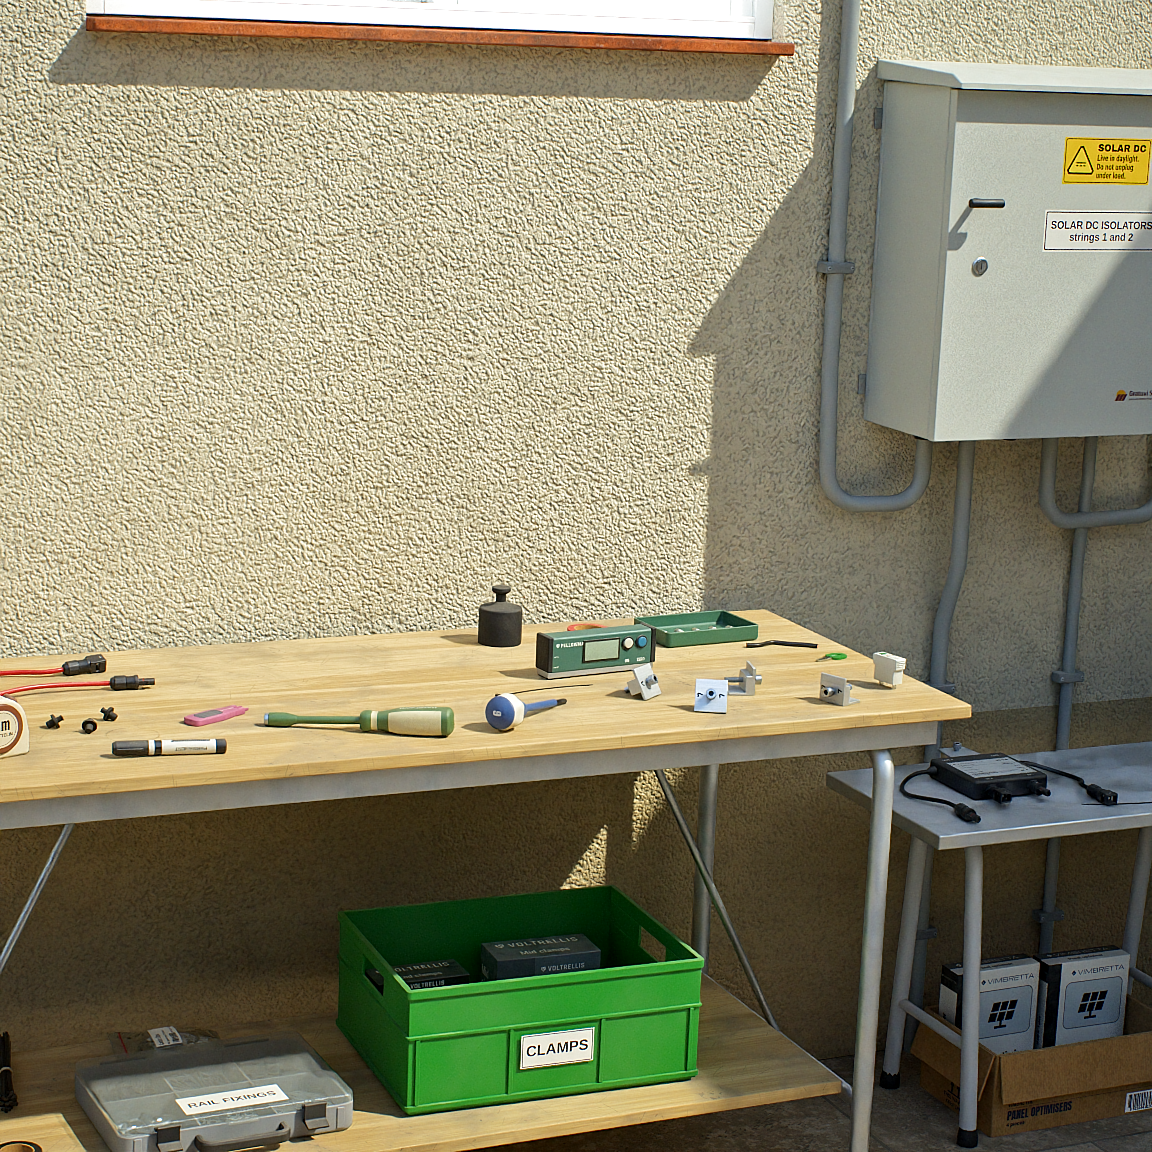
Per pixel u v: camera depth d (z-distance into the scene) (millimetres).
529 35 3377
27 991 3410
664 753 3077
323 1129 3099
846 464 3763
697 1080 3307
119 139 3222
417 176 3396
